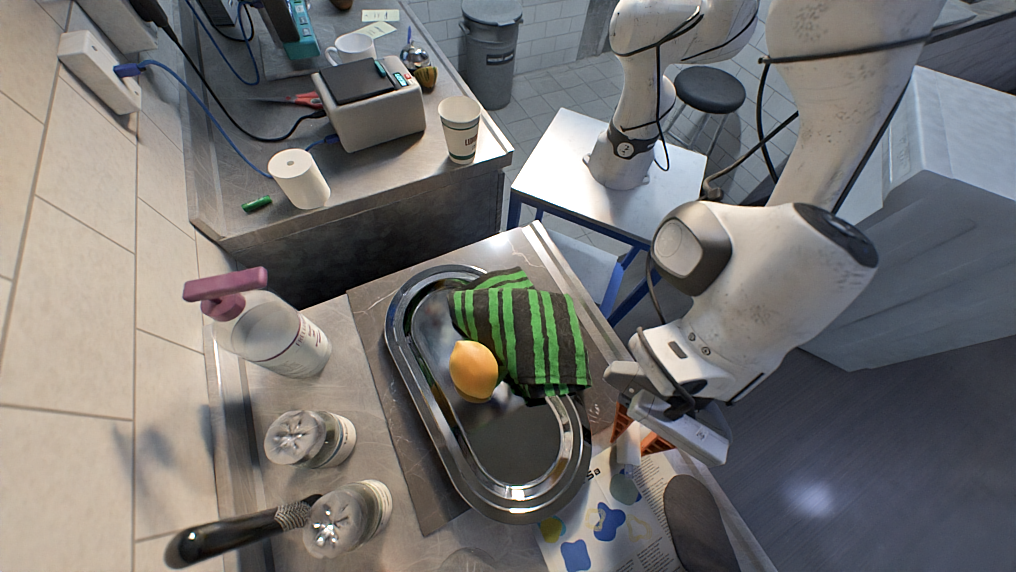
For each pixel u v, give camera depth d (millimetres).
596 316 553
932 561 1165
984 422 1417
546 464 445
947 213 893
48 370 261
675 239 341
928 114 970
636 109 680
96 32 496
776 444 1323
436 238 875
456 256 598
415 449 445
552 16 2250
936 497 1265
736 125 1644
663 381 297
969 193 840
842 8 238
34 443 235
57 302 288
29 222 292
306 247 695
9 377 236
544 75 2495
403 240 820
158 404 345
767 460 1293
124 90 454
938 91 1038
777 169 1594
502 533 409
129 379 325
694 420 326
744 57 1504
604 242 1764
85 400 279
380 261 846
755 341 281
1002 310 997
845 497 1246
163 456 327
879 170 1051
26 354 251
